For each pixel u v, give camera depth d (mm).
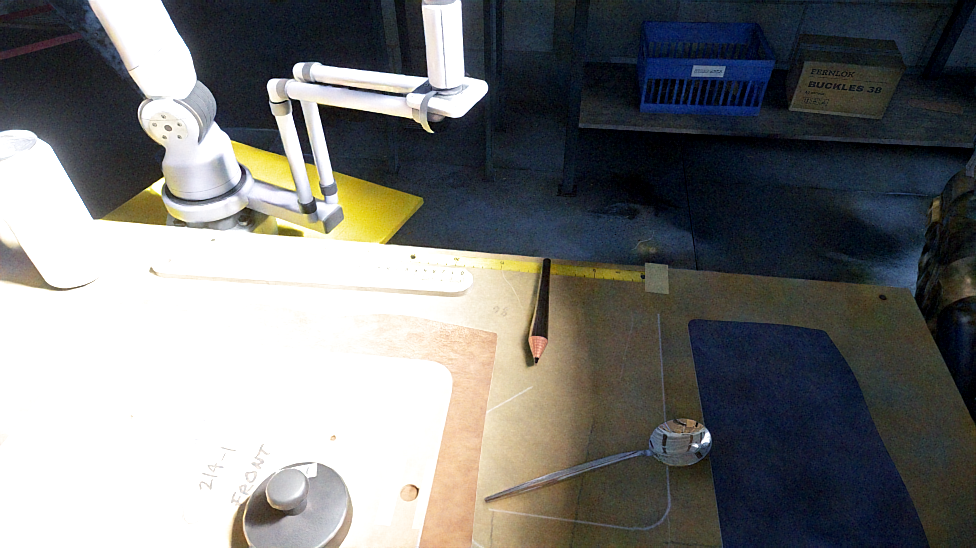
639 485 503
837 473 505
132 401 565
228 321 630
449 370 586
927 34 2336
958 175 1787
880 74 2071
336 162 2441
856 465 510
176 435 539
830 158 2391
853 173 2318
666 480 506
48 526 484
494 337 606
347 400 561
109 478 511
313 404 558
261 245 725
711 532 475
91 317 641
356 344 611
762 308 639
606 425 543
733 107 2188
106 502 497
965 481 502
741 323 622
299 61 3088
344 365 589
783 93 2314
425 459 517
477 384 574
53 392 574
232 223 898
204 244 729
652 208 2194
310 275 676
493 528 480
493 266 692
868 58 2099
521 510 490
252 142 2149
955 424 539
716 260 1994
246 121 2679
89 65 3087
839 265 1967
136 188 2339
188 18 3495
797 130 2129
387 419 546
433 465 513
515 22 2518
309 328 622
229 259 697
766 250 2024
